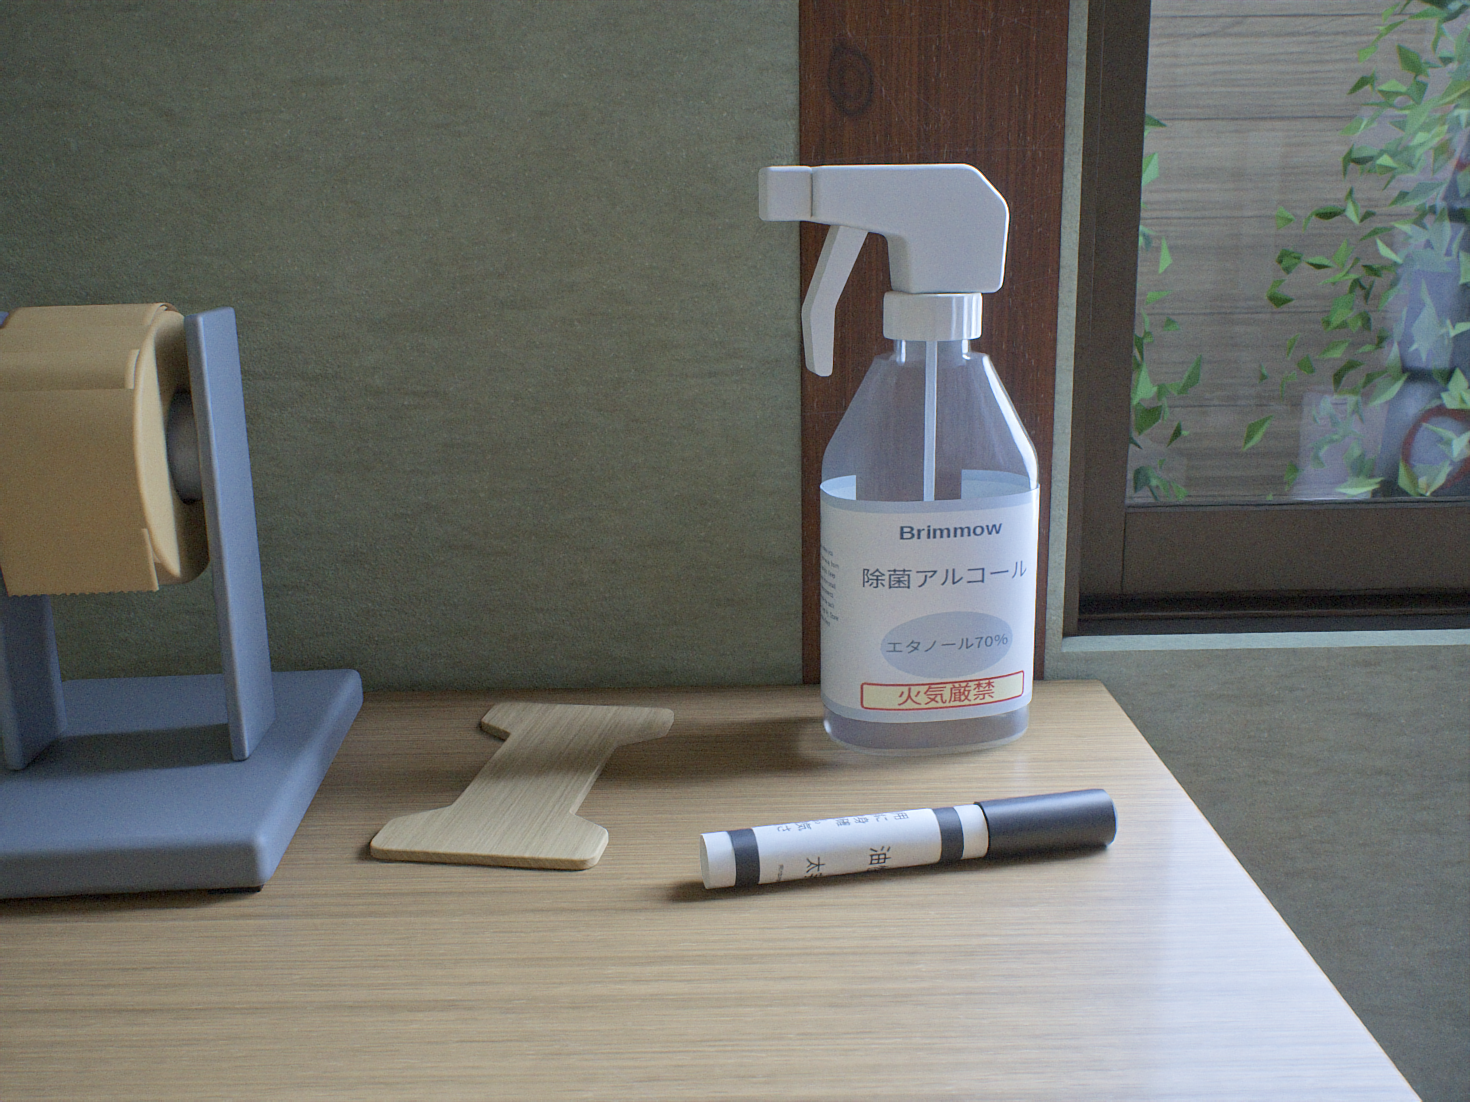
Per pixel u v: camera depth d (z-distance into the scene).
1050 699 0.581
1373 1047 0.343
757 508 0.594
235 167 0.558
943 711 0.517
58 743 0.496
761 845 0.423
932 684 0.514
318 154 0.557
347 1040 0.352
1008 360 0.578
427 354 0.577
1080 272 0.592
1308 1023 0.353
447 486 0.590
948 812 0.438
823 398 0.581
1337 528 0.665
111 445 0.425
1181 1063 0.338
